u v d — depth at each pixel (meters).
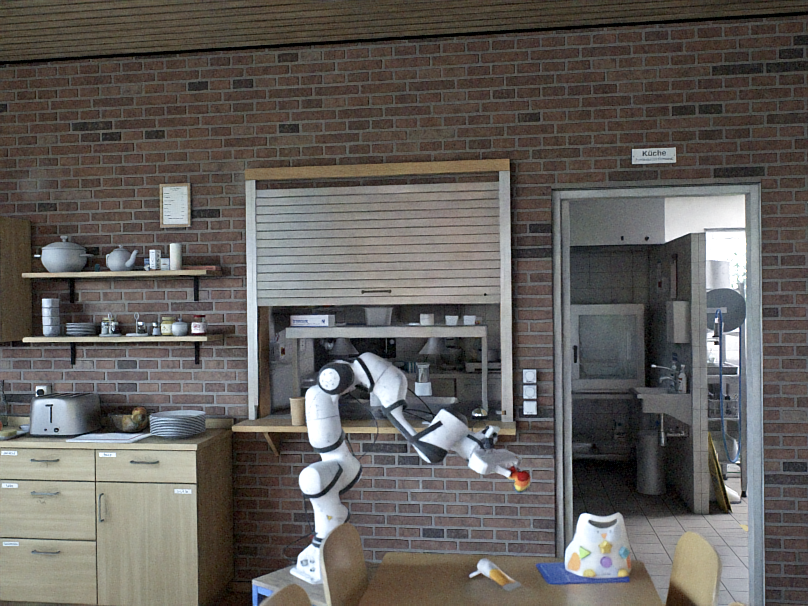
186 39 4.106
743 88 3.912
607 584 2.260
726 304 5.952
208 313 4.323
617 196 4.024
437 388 7.119
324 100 4.219
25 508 3.963
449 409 2.543
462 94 4.109
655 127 3.971
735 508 5.869
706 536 5.190
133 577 3.882
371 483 4.198
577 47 4.026
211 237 4.313
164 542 3.857
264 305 4.242
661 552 4.875
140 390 4.379
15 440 3.980
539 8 3.732
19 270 4.356
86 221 4.421
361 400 4.990
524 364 4.073
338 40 4.243
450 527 4.140
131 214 4.382
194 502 3.833
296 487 4.259
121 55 4.451
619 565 2.314
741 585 4.299
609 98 4.002
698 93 3.939
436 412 4.347
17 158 4.481
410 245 4.124
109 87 4.394
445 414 2.527
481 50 4.095
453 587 2.252
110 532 3.898
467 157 4.108
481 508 4.112
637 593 2.188
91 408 4.150
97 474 3.905
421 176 4.147
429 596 2.185
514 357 4.085
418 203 4.117
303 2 3.620
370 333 4.356
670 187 3.987
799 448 3.887
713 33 3.927
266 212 4.236
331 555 2.253
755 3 3.704
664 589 4.255
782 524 3.901
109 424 4.384
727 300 5.951
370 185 4.184
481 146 4.097
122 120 4.383
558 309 4.071
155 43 4.162
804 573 3.884
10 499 3.974
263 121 4.265
